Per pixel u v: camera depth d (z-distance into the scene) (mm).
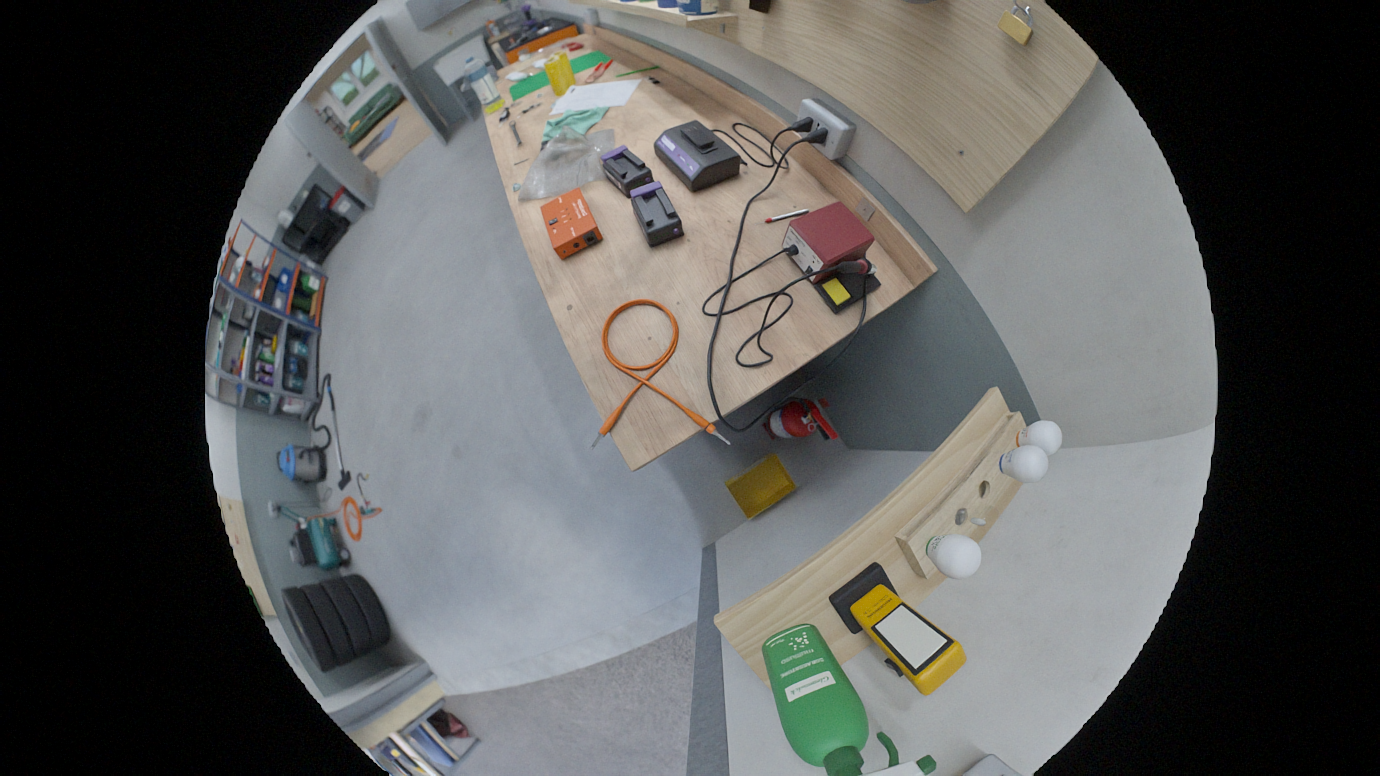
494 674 1013
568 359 1419
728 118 632
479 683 981
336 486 1202
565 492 1281
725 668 428
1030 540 258
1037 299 295
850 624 305
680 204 557
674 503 1280
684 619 1156
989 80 152
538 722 944
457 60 1253
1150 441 130
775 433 1246
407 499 1233
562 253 512
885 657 275
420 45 882
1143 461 132
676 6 367
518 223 555
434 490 1255
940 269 452
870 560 344
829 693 187
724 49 493
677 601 1176
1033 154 183
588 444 1332
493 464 1300
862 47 256
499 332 1453
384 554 1133
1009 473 307
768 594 337
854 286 509
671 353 483
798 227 455
